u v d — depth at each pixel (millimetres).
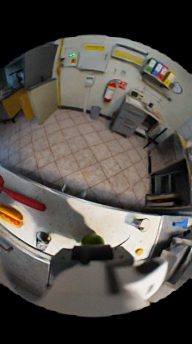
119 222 256
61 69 550
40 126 1324
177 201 849
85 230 231
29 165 1093
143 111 854
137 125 1134
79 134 1403
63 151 1258
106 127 1579
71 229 224
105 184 1234
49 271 126
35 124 1321
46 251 180
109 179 1266
